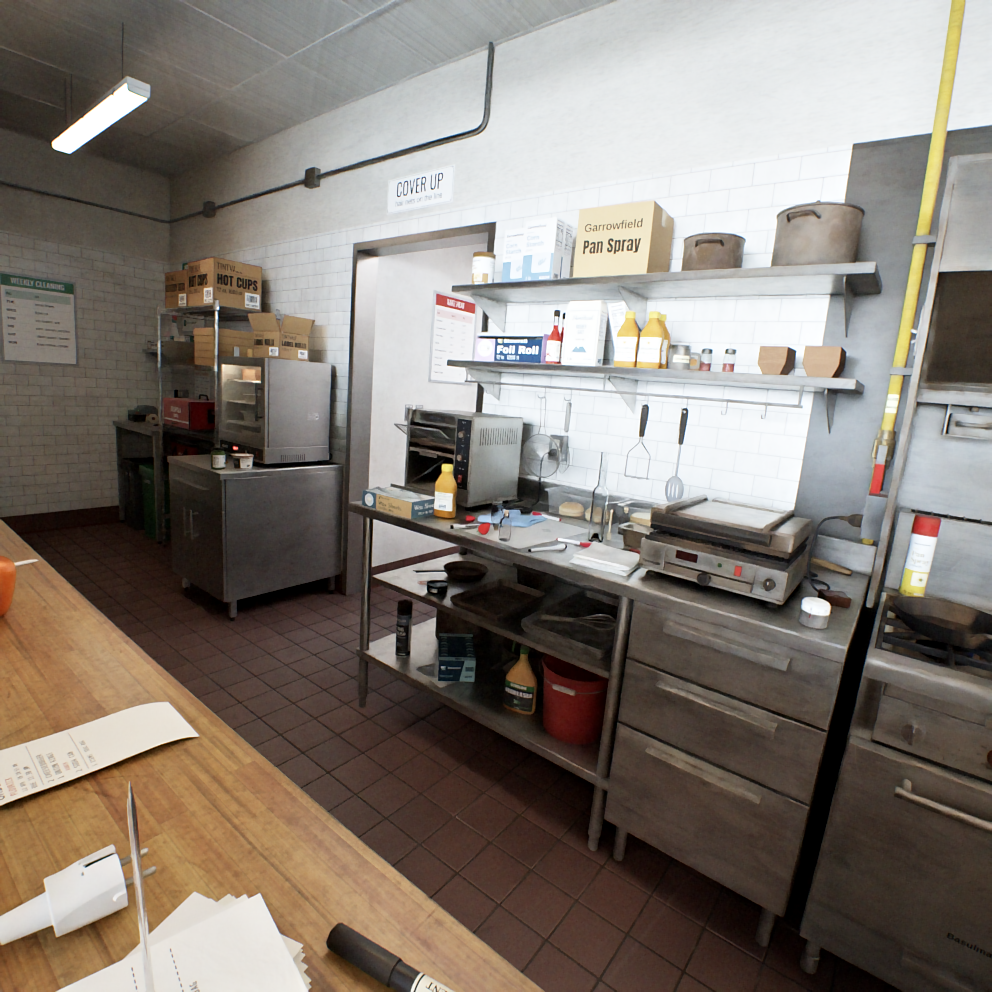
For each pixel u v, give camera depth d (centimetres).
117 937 31.3
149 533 444.4
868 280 157.1
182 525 325.2
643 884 160.6
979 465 160.1
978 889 106.3
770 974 135.3
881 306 173.0
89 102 330.4
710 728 141.2
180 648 274.6
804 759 127.8
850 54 170.2
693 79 200.3
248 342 365.6
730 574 143.4
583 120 228.7
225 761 47.3
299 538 333.2
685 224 207.8
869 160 170.6
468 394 422.7
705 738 142.2
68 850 36.8
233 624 306.3
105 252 437.0
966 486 162.5
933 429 166.2
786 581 135.2
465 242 286.5
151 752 47.5
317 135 336.3
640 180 216.7
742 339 199.7
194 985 26.8
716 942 143.4
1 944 28.8
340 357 341.9
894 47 163.0
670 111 206.7
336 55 268.3
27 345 407.6
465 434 214.7
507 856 167.3
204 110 335.3
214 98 318.9
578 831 179.4
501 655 240.2
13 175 382.7
